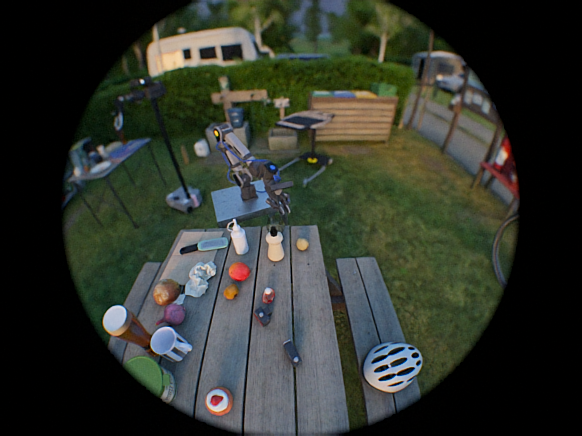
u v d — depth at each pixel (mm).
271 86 3572
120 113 1757
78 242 1899
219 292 748
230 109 3412
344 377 1061
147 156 3575
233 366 555
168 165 3243
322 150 3491
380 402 657
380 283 1077
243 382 522
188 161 3246
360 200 2358
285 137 3407
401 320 1308
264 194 1249
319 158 2977
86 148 2851
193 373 534
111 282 1554
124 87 3389
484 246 1754
